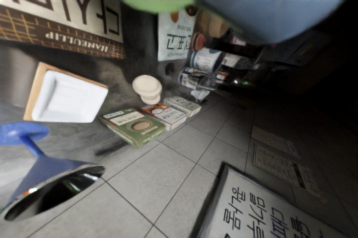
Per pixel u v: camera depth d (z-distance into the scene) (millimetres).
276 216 317
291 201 360
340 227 325
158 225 254
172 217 271
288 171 490
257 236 270
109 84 259
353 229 341
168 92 491
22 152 217
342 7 1952
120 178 320
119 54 214
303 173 500
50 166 138
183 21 253
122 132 262
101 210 254
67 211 241
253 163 480
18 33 122
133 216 257
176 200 304
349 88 1750
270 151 584
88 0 131
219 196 324
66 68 184
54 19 125
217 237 252
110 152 345
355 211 396
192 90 695
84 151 329
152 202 288
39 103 156
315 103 2192
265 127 832
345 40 2133
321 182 479
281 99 1992
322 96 2169
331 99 1904
